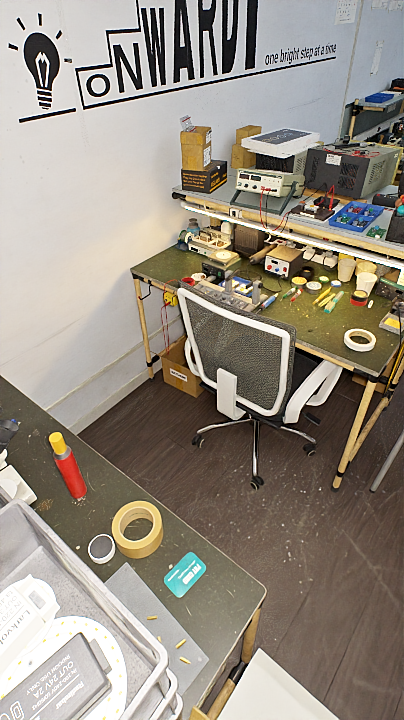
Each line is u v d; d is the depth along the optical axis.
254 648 1.361
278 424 1.618
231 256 1.799
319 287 1.666
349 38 2.677
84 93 1.406
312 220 1.555
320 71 2.557
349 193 1.650
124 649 0.362
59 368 1.821
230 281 1.625
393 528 1.660
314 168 1.703
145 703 0.294
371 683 1.282
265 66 2.115
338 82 2.797
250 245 1.848
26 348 1.638
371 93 3.304
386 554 1.582
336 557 1.579
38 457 1.087
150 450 1.994
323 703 1.248
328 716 0.750
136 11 1.437
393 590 1.484
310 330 1.483
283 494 1.791
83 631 0.373
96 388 2.074
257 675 0.791
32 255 1.495
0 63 1.173
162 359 2.241
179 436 2.054
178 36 1.617
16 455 1.094
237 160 2.091
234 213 1.716
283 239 2.100
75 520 0.948
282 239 2.100
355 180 1.612
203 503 1.769
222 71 1.884
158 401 2.245
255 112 2.202
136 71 1.531
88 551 0.892
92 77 1.405
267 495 1.790
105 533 0.922
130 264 1.913
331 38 2.506
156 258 1.959
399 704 1.241
